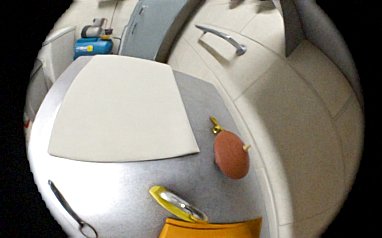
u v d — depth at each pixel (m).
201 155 0.162
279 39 0.155
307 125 0.126
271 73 0.204
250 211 0.131
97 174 0.066
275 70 0.192
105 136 0.093
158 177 0.108
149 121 0.144
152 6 0.396
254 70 0.250
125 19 0.570
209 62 0.436
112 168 0.082
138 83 0.174
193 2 0.625
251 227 0.099
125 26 0.600
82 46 0.379
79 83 0.090
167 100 0.190
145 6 0.371
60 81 0.056
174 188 0.109
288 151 0.161
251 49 0.249
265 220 0.125
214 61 0.406
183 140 0.149
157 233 0.059
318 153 0.090
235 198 0.139
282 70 0.174
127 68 0.180
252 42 0.240
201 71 0.486
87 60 0.119
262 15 0.168
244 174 0.119
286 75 0.167
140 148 0.113
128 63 0.191
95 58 0.134
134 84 0.167
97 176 0.065
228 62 0.338
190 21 0.739
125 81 0.158
